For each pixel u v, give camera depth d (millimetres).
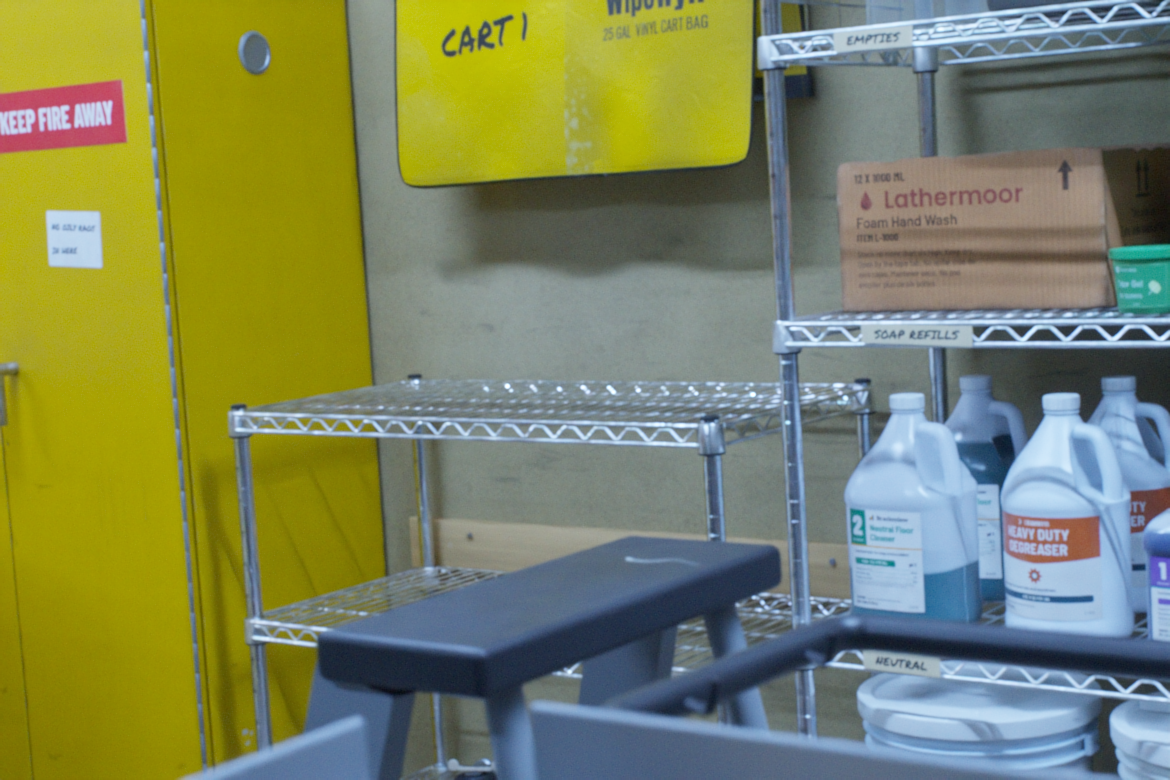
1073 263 2432
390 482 3598
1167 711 2452
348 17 3526
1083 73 2752
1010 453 2748
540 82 3148
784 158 2500
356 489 3550
